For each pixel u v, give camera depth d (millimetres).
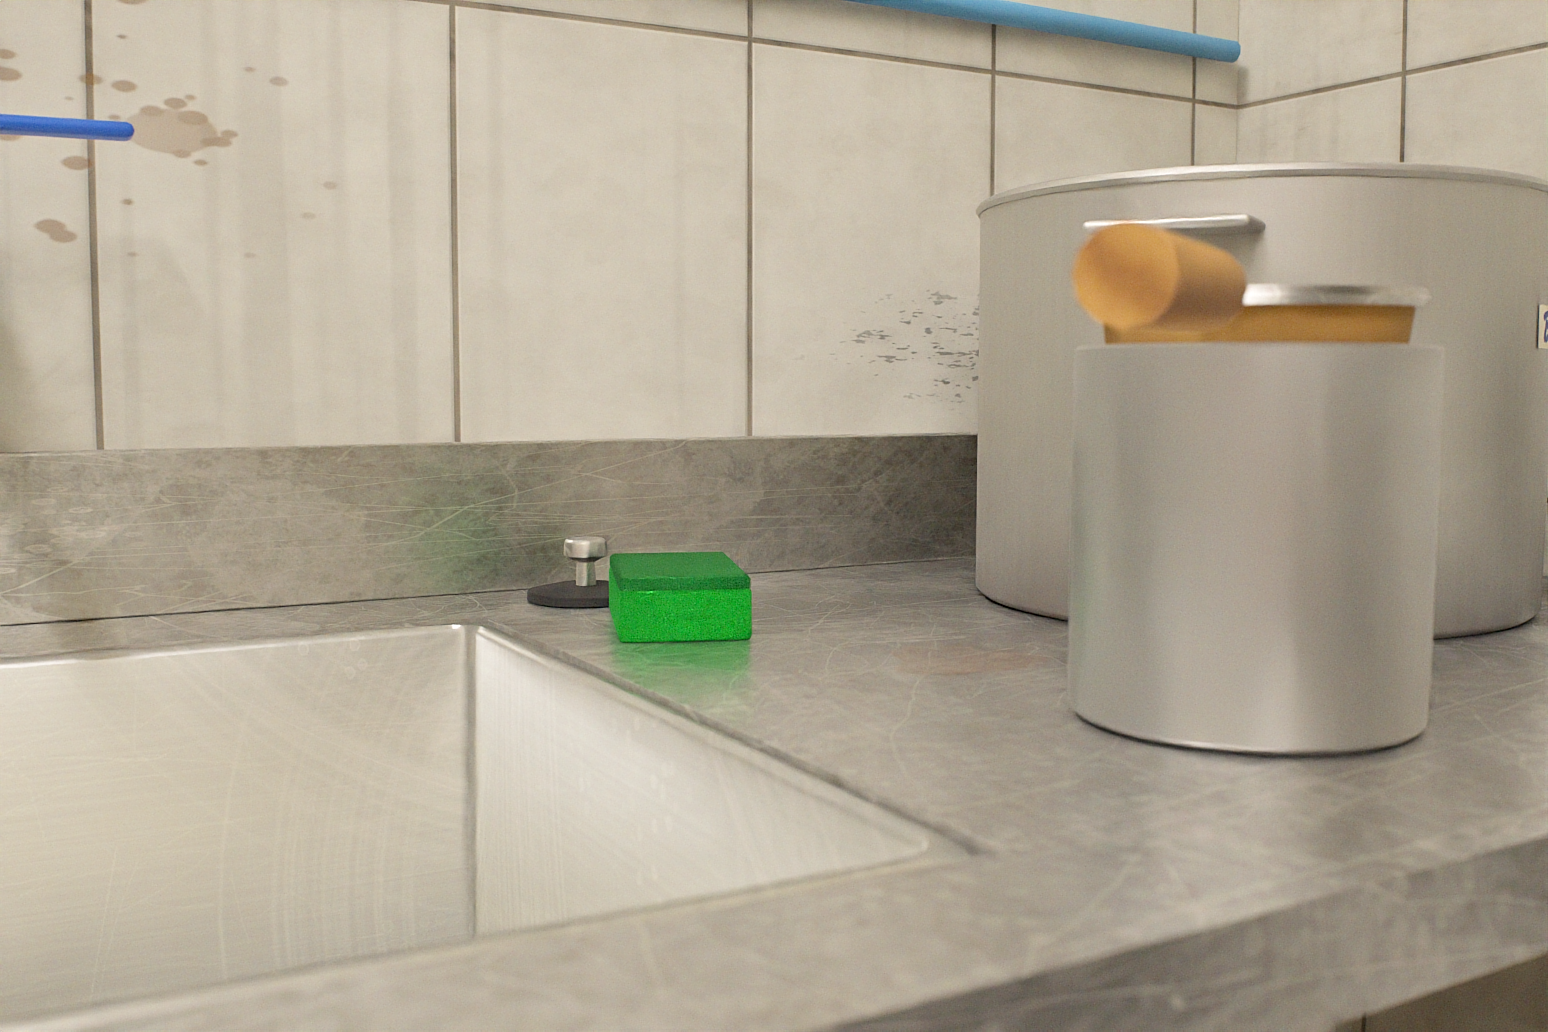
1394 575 481
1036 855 383
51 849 661
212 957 699
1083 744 501
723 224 942
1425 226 677
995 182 1046
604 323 907
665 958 314
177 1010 284
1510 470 713
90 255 760
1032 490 773
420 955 316
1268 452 472
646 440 907
